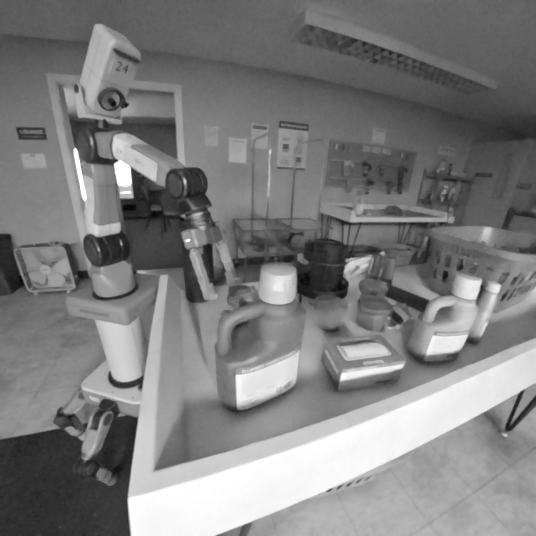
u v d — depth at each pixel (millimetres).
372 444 412
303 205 3465
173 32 1928
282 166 3148
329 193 3527
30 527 805
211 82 2529
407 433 444
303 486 377
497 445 1173
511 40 1670
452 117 3729
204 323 767
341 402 514
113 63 681
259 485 341
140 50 2219
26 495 893
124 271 865
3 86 1977
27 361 1571
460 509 922
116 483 973
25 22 1708
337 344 591
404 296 910
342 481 412
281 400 515
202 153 2783
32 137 2191
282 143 3033
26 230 2465
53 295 2431
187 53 2310
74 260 2746
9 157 2186
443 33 1706
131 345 941
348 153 3362
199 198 552
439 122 3683
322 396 528
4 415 1199
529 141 3244
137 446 334
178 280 2931
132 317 828
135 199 6111
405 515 910
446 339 588
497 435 1225
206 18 1733
